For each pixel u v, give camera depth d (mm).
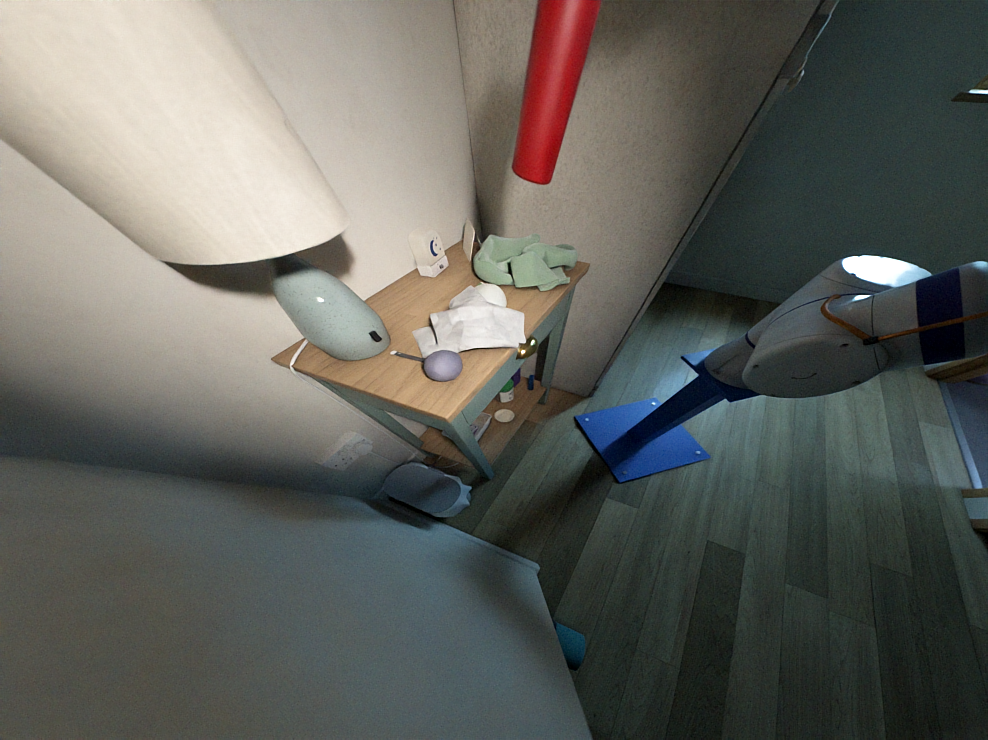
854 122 1078
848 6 888
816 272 1568
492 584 502
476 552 754
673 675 774
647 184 515
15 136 159
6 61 132
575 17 200
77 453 318
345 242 450
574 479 1104
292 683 151
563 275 564
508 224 684
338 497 758
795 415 1280
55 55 134
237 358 405
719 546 963
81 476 293
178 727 112
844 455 1163
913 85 968
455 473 1119
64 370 281
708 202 508
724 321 1678
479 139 546
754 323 1667
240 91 176
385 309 512
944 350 305
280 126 202
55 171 175
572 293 675
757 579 906
